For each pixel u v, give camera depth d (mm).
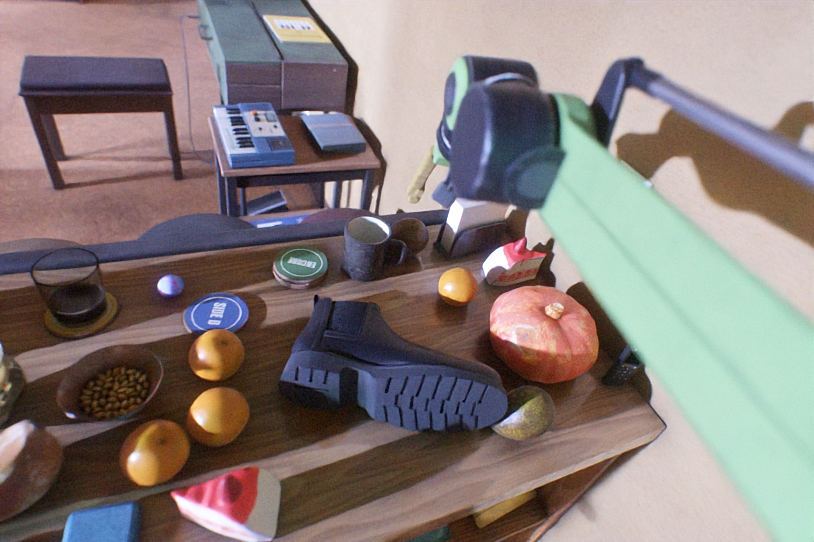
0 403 547
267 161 1479
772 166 590
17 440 508
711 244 236
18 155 2402
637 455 839
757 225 614
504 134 363
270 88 1702
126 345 659
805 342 189
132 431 611
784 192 582
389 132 1619
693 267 245
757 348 209
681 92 335
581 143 349
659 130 721
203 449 611
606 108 401
